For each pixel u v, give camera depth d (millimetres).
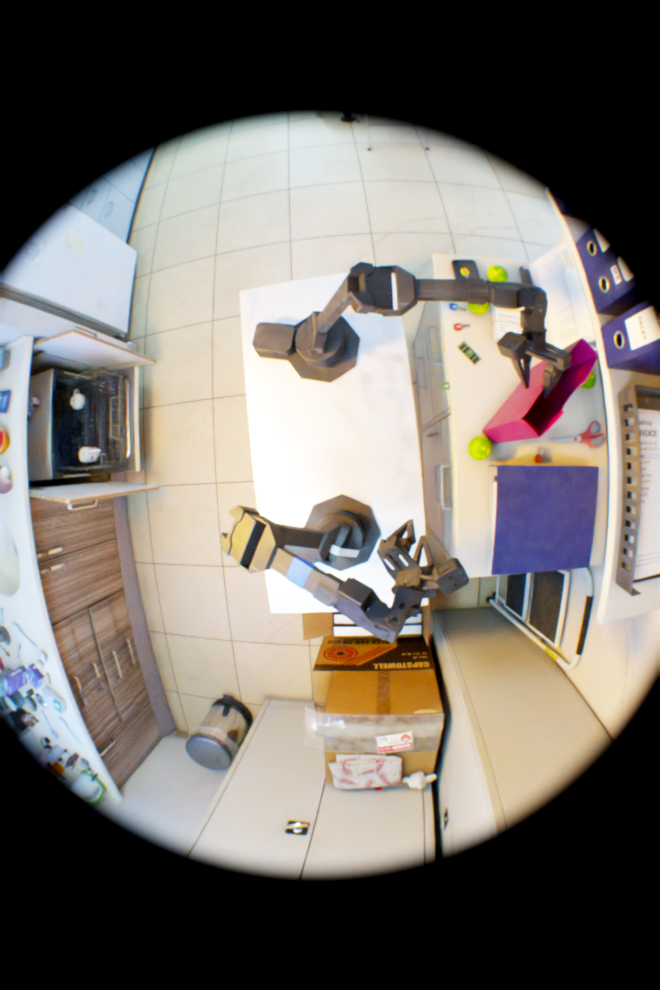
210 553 2091
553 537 884
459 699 1154
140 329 2046
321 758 1542
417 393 1844
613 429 501
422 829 989
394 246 1776
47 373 1542
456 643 1513
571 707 879
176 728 2277
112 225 1715
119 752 1664
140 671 2092
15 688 1300
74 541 1665
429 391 1439
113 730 1683
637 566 498
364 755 1259
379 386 1035
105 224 1643
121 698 1817
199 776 1818
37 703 1420
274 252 1880
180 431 2056
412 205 1725
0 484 1195
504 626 1601
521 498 883
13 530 1299
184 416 2044
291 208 1835
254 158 1824
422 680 1459
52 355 1473
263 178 1835
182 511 2095
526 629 1424
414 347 1823
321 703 1645
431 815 1064
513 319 875
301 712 1959
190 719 2248
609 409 506
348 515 1025
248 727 2092
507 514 896
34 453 1592
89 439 1823
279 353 1046
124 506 2122
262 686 2126
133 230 2002
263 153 1810
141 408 2084
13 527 1297
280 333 1009
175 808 1482
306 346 975
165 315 2013
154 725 2107
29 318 1159
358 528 997
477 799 702
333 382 1053
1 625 1398
